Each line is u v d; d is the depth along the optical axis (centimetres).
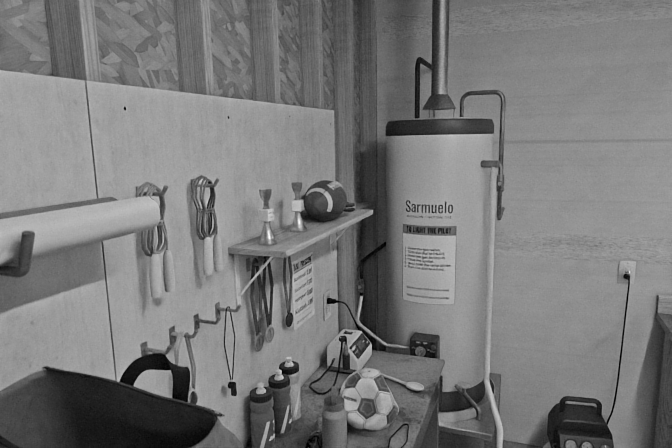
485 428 242.1
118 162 108.6
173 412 77.9
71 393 86.5
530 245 286.1
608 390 284.9
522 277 290.6
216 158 142.4
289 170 186.0
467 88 283.4
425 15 284.5
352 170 256.3
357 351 214.5
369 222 301.0
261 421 157.2
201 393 140.7
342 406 149.5
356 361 210.0
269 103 169.6
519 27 269.1
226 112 146.1
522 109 275.5
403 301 251.2
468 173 233.1
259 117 163.8
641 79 254.1
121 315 111.4
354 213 212.0
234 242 153.2
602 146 265.2
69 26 100.7
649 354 274.4
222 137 144.7
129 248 112.7
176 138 126.0
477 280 245.8
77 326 100.5
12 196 86.7
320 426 170.3
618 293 274.6
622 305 274.9
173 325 128.1
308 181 202.4
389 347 266.9
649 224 263.8
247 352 163.4
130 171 112.0
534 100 272.7
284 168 182.1
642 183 261.7
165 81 136.4
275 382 165.2
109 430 88.6
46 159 92.4
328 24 241.2
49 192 93.3
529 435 305.0
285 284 181.1
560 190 275.8
